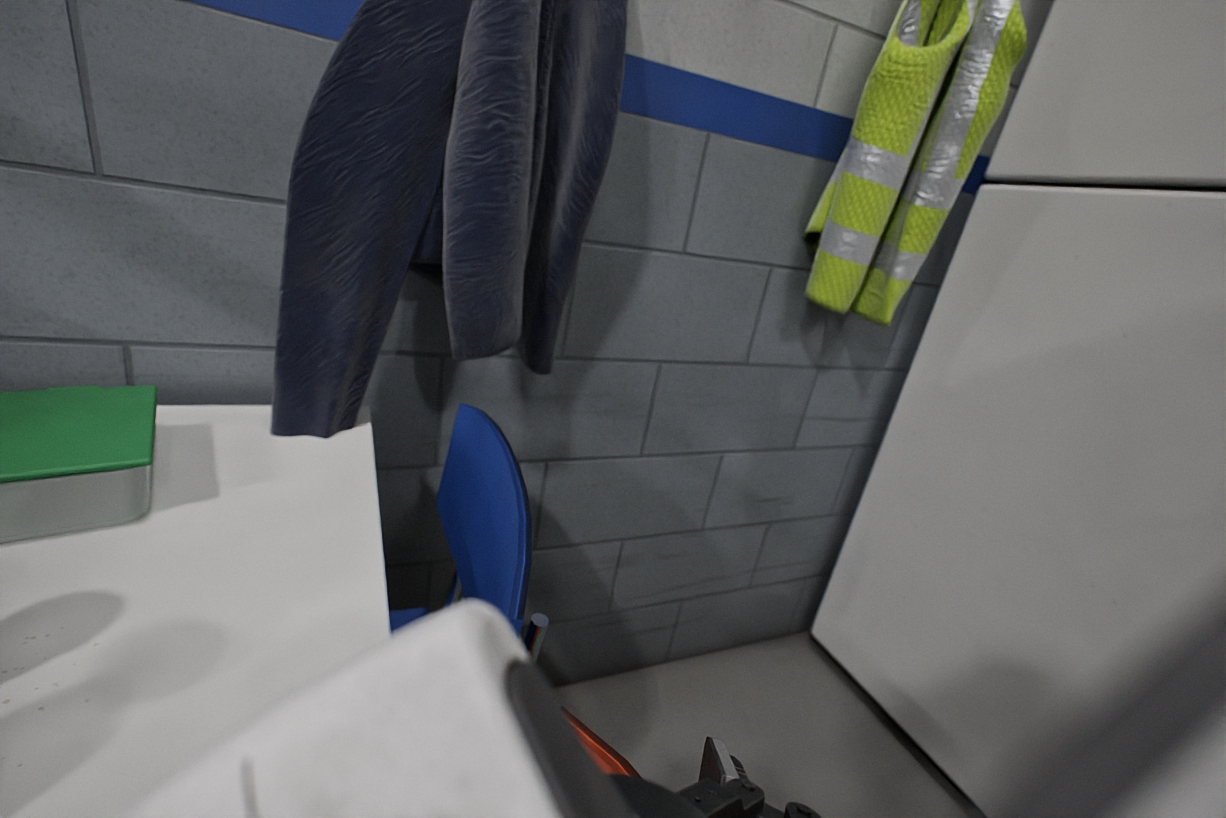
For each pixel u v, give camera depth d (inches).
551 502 42.54
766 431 48.53
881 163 35.78
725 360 43.75
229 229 28.20
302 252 25.56
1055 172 40.14
